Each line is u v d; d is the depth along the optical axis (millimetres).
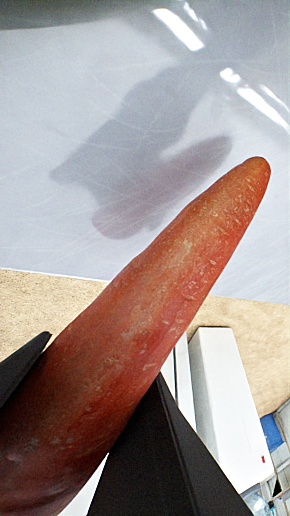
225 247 79
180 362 1243
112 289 66
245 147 121
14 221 97
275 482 3840
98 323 62
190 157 112
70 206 103
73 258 117
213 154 116
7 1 65
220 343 1546
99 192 104
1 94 75
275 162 134
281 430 3957
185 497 51
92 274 127
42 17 69
